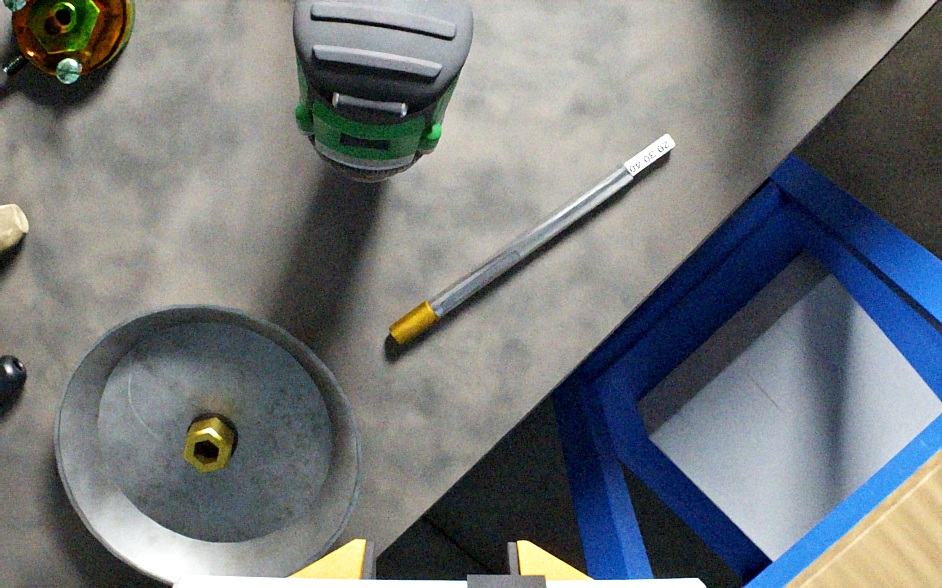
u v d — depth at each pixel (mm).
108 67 589
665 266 619
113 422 635
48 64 571
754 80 593
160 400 632
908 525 782
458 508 1643
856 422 1345
